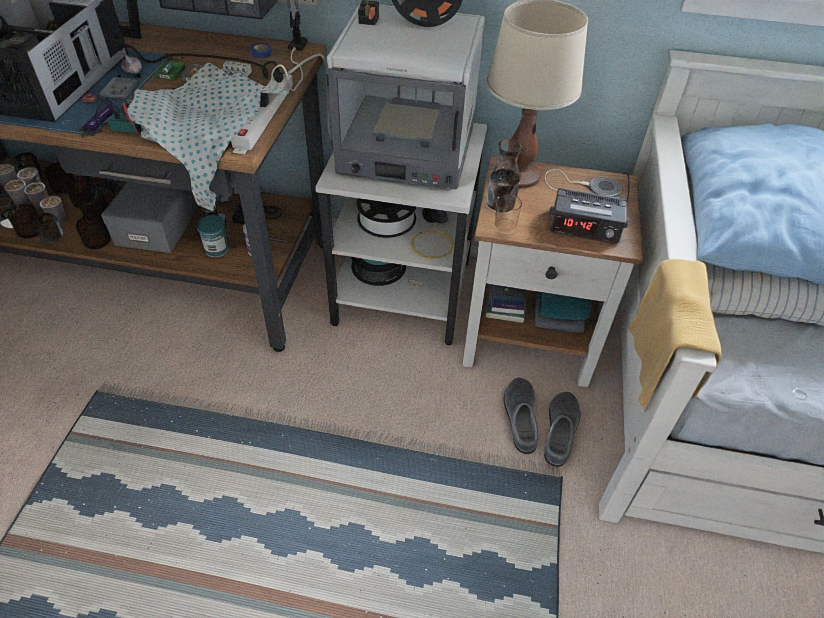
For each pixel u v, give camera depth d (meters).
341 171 1.934
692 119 2.032
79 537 1.813
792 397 1.504
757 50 1.890
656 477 1.692
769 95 1.926
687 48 1.924
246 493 1.914
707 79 1.928
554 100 1.700
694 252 1.569
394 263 2.304
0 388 2.152
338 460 1.997
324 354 2.285
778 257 1.527
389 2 1.997
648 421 1.536
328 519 1.867
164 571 1.755
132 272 2.306
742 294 1.617
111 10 1.911
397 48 1.718
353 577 1.757
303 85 1.949
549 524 1.873
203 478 1.944
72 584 1.726
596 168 2.267
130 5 2.056
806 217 1.541
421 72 1.662
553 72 1.650
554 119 2.167
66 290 2.464
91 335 2.317
